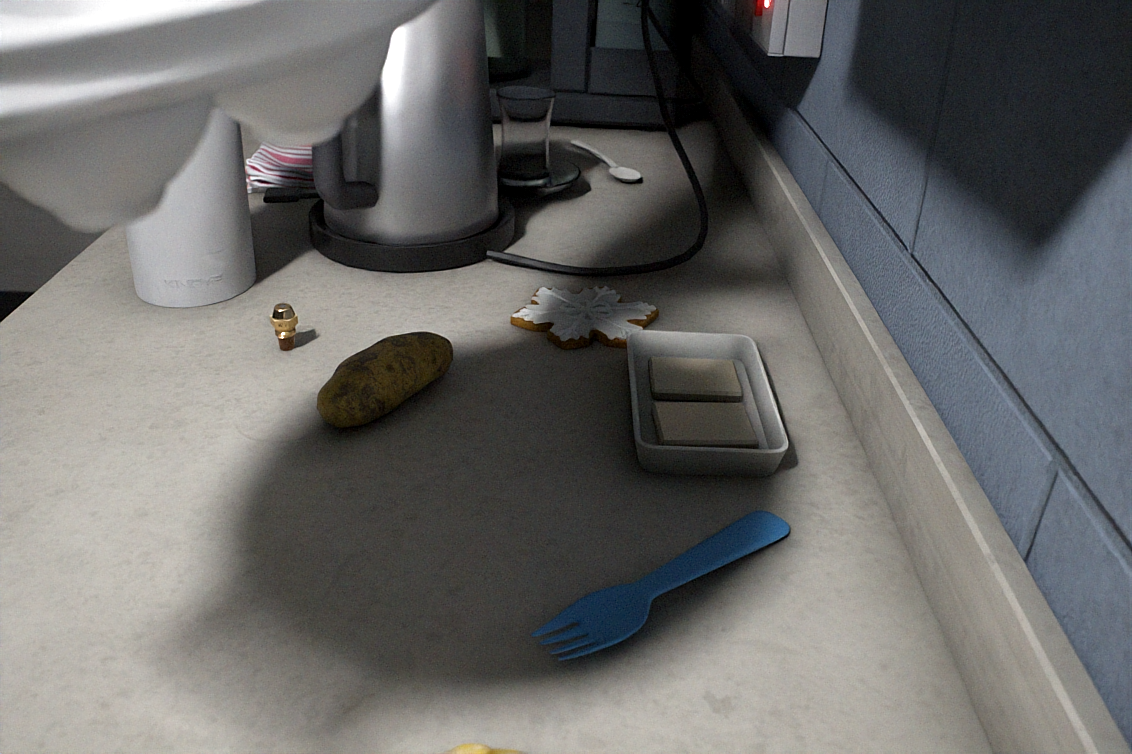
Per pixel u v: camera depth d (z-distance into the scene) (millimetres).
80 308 672
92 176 183
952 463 438
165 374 595
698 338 634
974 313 447
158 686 375
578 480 517
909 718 379
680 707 382
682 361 615
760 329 688
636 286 744
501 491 505
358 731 363
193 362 610
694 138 1131
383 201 734
